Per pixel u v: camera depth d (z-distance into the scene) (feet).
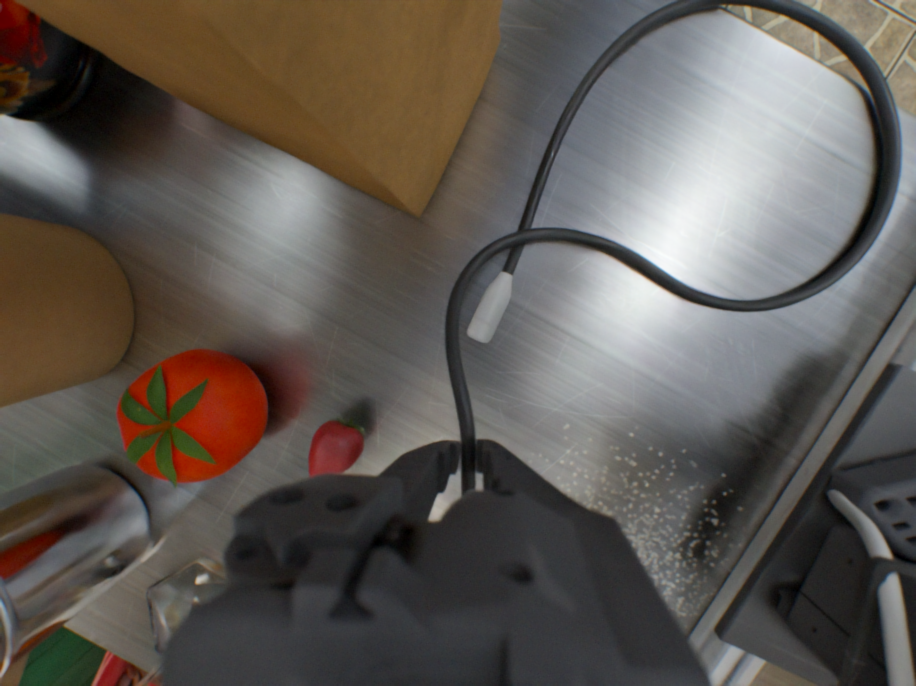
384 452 0.638
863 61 0.501
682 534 0.622
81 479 0.624
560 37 0.539
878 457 0.499
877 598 0.333
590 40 0.536
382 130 0.309
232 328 0.628
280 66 0.181
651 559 0.631
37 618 0.501
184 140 0.593
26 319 0.476
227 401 0.523
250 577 0.169
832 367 0.572
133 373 0.650
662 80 0.537
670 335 0.582
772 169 0.542
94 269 0.578
